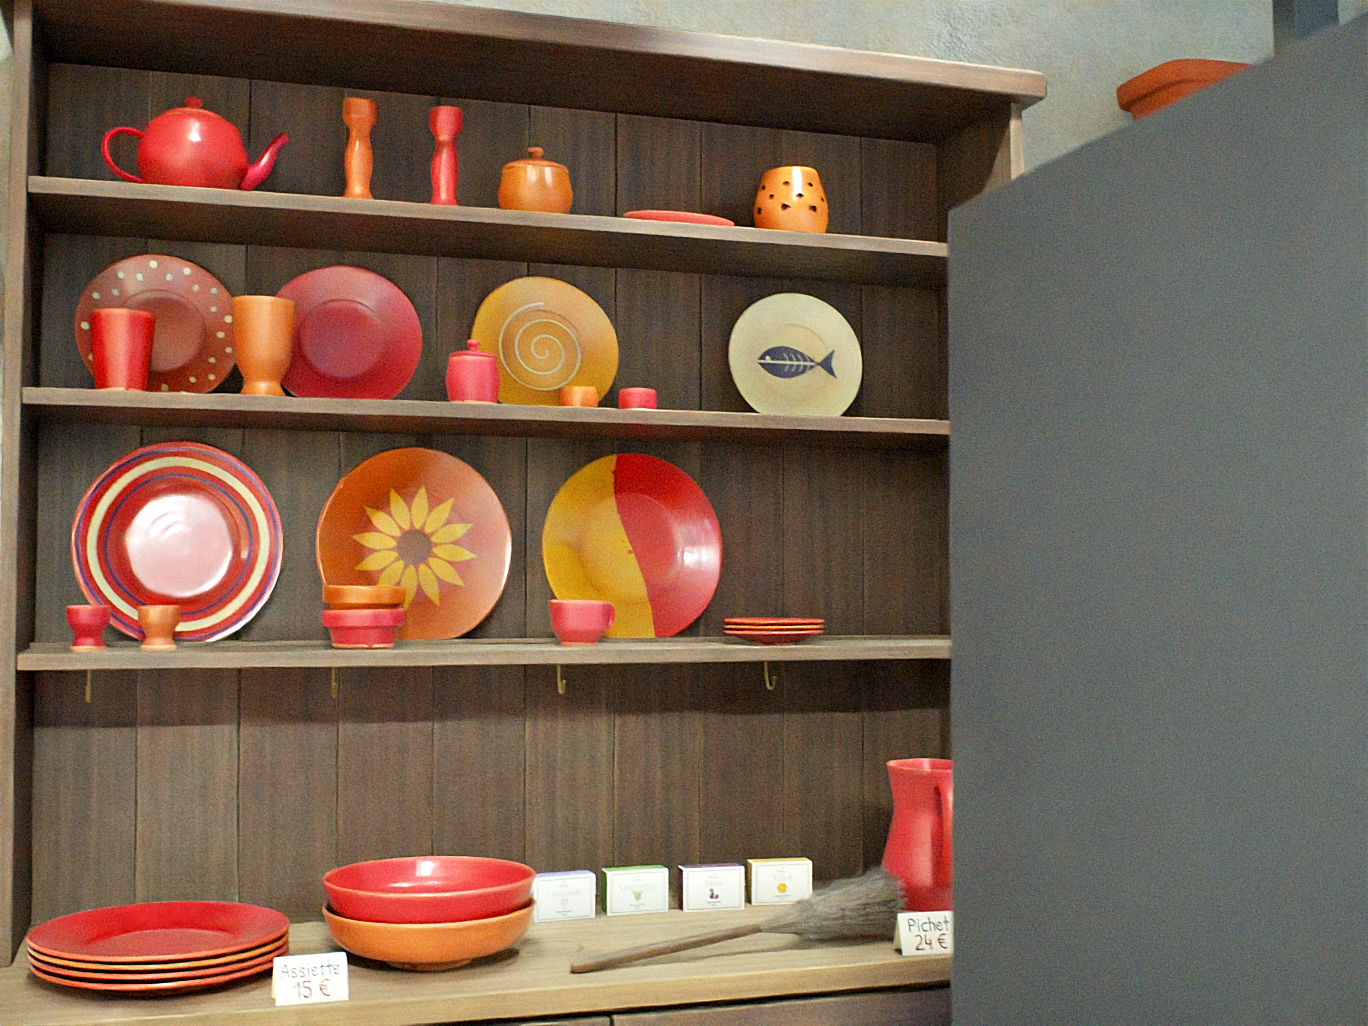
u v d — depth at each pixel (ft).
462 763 7.066
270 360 6.282
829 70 6.844
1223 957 2.323
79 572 6.478
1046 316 2.844
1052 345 2.823
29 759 6.397
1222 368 2.352
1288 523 2.204
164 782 6.670
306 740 6.860
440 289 7.126
